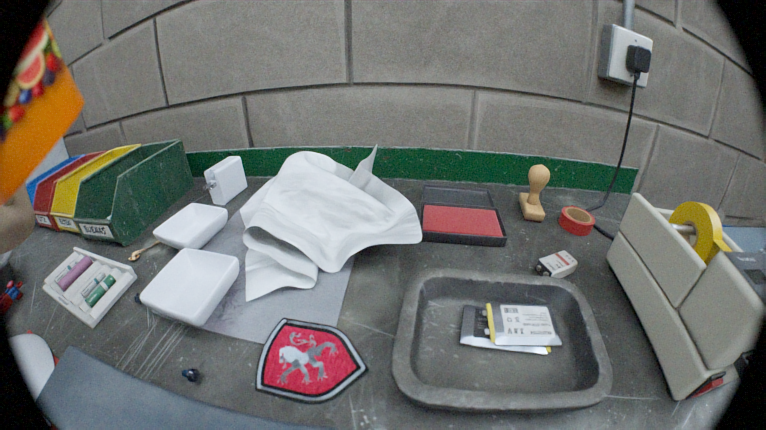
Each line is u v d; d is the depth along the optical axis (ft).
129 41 1.216
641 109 1.186
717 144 1.137
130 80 1.372
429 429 0.504
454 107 1.383
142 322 0.695
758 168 1.069
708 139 1.137
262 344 0.688
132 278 0.839
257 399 0.551
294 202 1.071
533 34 1.112
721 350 0.287
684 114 1.113
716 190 1.309
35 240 1.016
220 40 1.252
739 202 1.291
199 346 0.660
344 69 1.324
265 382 0.583
